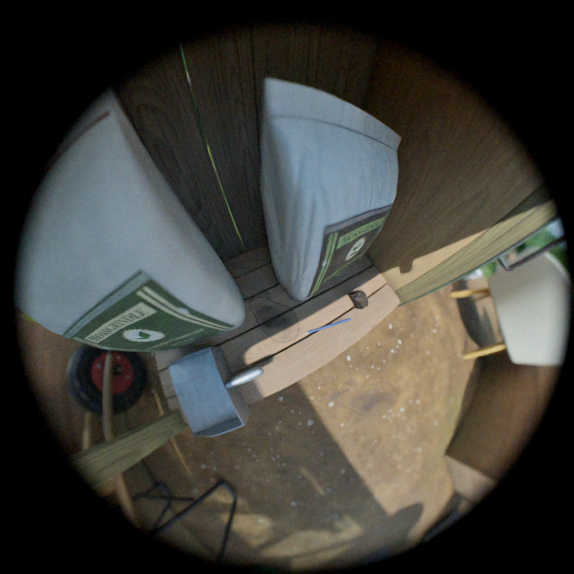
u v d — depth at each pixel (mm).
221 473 219
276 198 122
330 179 92
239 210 330
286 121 50
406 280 342
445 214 152
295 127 55
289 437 329
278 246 208
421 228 227
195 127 95
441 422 275
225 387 225
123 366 257
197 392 252
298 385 421
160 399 327
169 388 243
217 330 248
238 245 451
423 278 280
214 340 320
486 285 766
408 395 379
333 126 64
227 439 304
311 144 66
